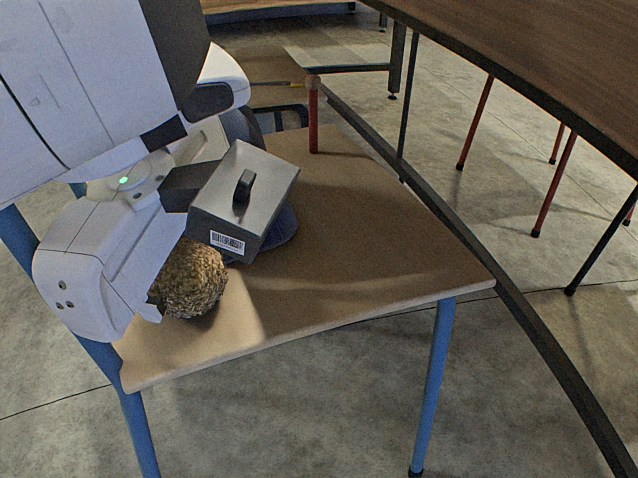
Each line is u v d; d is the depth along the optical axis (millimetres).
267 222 250
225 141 323
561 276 1081
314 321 402
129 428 455
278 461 852
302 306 410
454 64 1889
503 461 844
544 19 110
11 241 250
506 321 1002
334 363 948
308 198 491
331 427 881
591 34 98
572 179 1336
